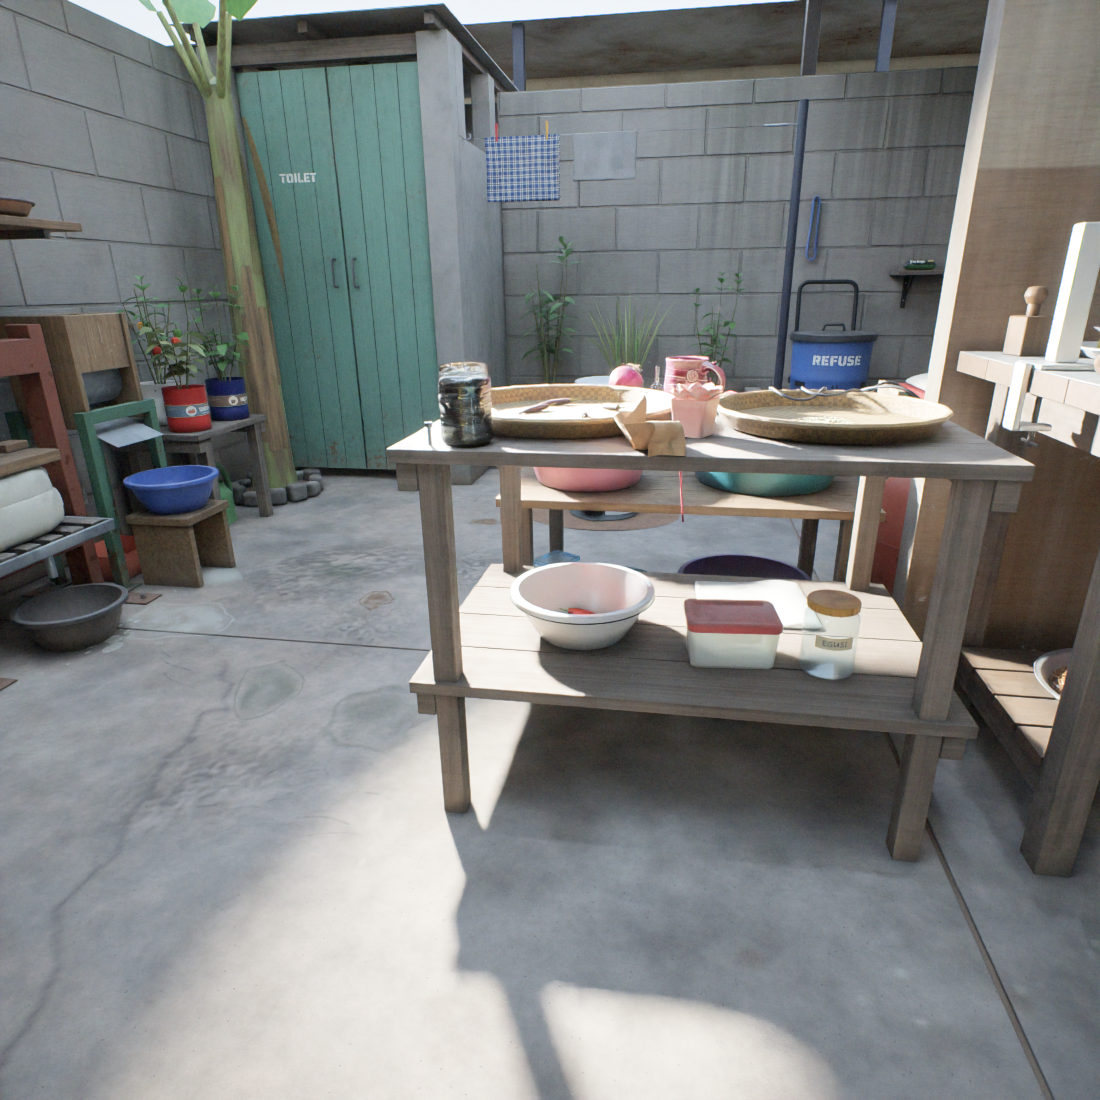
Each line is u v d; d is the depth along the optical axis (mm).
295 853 1342
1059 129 1388
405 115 3319
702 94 3804
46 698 1864
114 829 1407
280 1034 1016
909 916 1193
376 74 3280
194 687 1908
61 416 2284
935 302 3959
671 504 1847
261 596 2471
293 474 3659
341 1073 964
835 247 3951
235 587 2548
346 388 3818
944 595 1127
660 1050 988
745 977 1091
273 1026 1027
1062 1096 927
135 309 3038
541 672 1366
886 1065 966
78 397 2339
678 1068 965
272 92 3379
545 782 1526
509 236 4205
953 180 3751
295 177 3493
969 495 1070
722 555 2371
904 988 1071
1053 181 1418
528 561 1975
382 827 1404
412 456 1184
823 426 1144
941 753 1219
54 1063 981
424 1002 1059
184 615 2333
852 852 1329
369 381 3784
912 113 3683
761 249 4014
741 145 3855
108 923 1197
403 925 1187
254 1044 1002
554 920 1193
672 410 1247
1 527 1984
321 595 2473
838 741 1652
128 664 2030
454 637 1306
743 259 4042
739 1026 1019
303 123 3403
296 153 3454
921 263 3795
